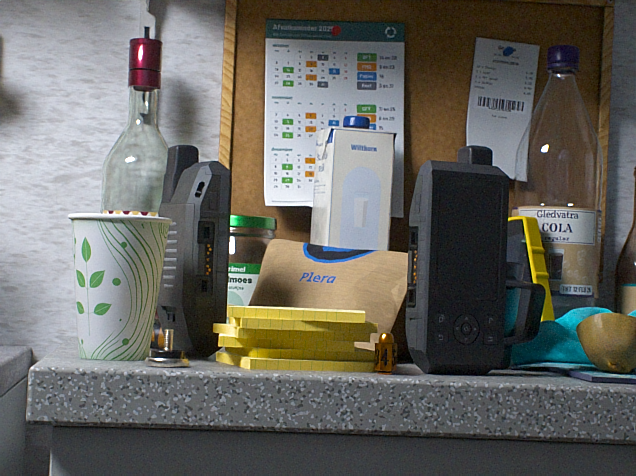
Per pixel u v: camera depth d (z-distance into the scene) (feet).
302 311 3.330
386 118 4.806
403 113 4.808
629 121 4.971
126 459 3.225
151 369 3.153
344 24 4.822
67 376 3.117
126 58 4.761
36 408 3.107
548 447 3.348
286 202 4.693
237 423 3.160
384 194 4.542
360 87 4.810
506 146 4.872
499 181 3.504
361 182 4.522
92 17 4.751
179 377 3.147
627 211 4.961
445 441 3.318
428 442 3.313
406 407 3.209
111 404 3.127
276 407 3.172
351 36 4.821
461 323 3.444
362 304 3.865
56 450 3.207
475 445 3.326
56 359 3.390
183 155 3.829
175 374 3.148
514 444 3.338
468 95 4.873
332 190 4.500
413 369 3.614
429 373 3.442
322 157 4.593
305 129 4.780
